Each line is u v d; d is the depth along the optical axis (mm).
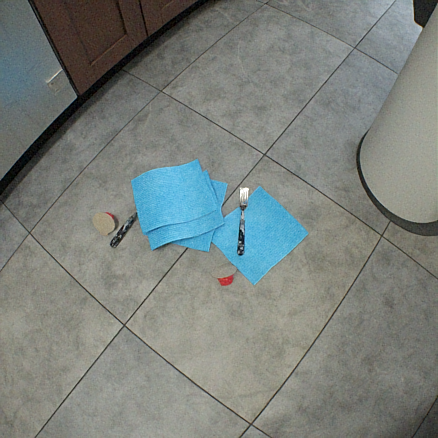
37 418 795
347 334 861
